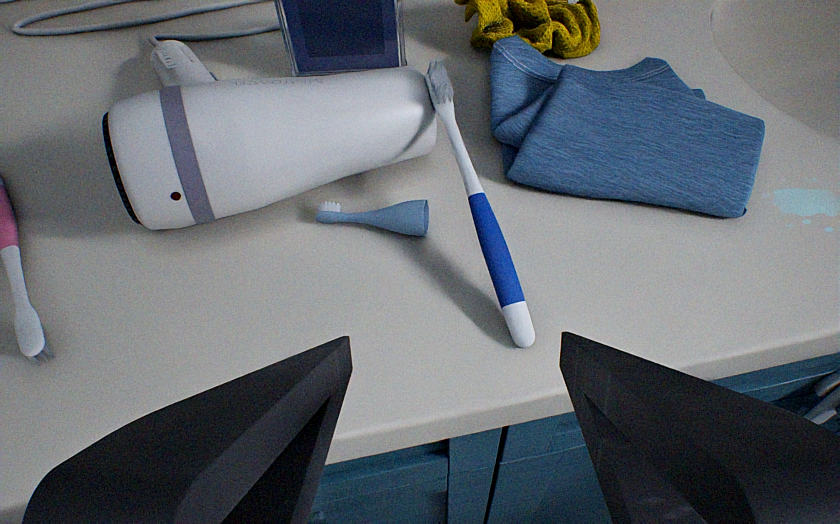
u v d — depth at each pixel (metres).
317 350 0.130
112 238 0.394
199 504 0.074
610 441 0.116
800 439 0.077
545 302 0.350
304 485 0.113
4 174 0.436
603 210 0.392
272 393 0.103
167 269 0.376
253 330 0.346
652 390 0.098
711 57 0.491
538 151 0.396
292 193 0.383
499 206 0.398
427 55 0.506
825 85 0.677
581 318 0.343
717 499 0.073
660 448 0.089
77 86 0.500
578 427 0.452
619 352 0.121
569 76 0.435
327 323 0.347
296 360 0.122
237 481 0.084
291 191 0.378
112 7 0.577
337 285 0.364
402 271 0.368
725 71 0.479
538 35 0.479
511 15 0.512
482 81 0.481
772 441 0.077
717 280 0.355
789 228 0.377
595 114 0.420
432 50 0.510
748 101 0.455
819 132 0.433
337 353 0.134
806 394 0.505
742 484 0.068
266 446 0.094
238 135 0.341
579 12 0.501
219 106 0.342
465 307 0.350
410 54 0.508
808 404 0.514
